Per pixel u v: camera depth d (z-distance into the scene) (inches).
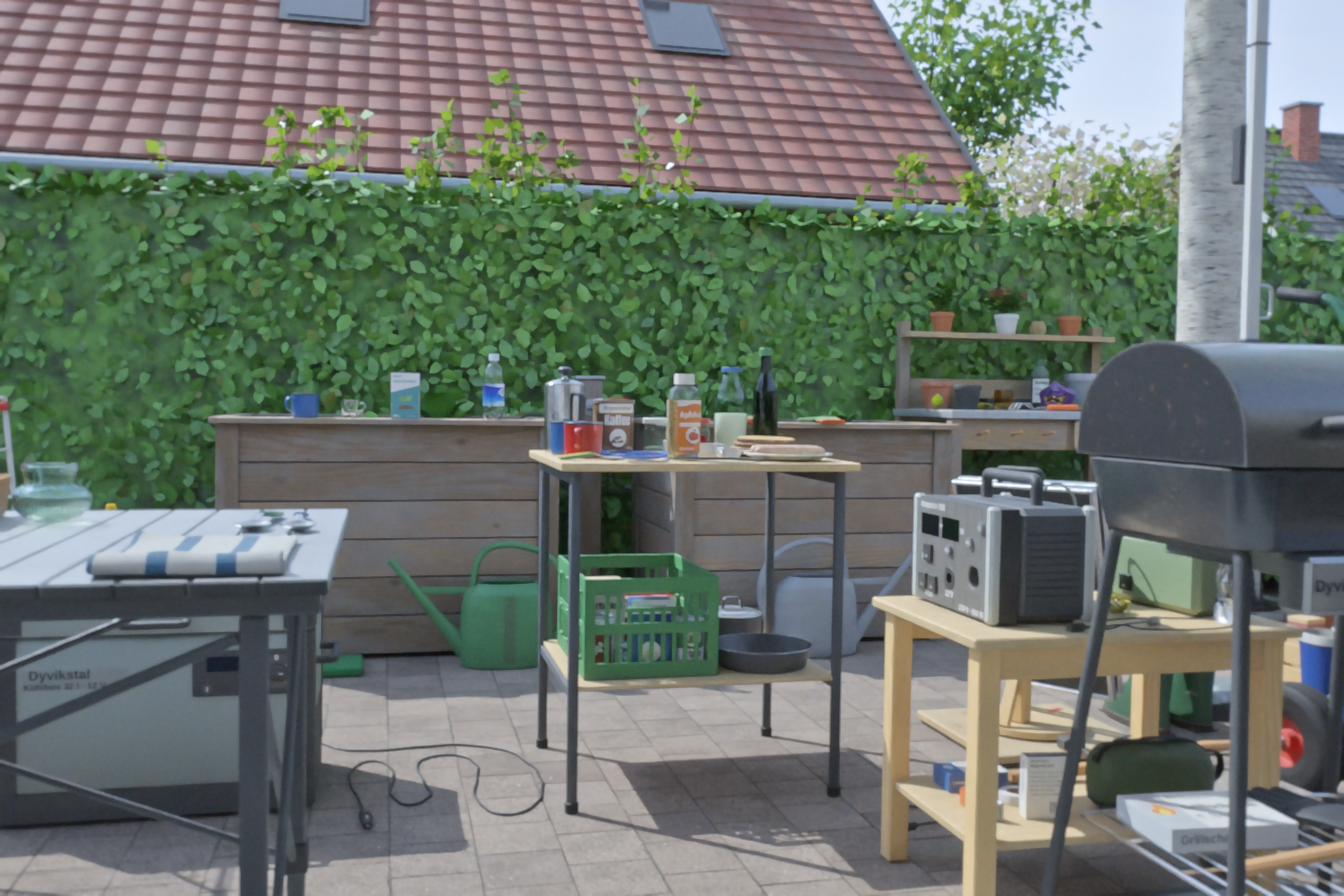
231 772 98.95
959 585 84.94
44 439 179.12
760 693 143.50
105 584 41.53
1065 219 267.78
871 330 207.73
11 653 94.65
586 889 85.68
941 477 175.58
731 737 124.68
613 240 197.45
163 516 64.75
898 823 91.31
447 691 142.21
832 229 206.08
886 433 173.82
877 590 174.55
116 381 180.72
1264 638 81.47
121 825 96.89
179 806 98.06
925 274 210.34
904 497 174.92
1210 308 195.06
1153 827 70.05
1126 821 72.93
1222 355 63.02
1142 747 86.14
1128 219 272.38
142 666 97.02
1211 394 62.46
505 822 98.87
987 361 213.78
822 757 118.18
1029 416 185.46
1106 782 84.58
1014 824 82.18
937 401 191.62
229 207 183.14
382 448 157.64
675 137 243.72
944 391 197.13
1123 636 78.94
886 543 174.56
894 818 91.21
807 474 112.77
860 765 115.73
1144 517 68.87
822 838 96.33
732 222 199.88
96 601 43.23
